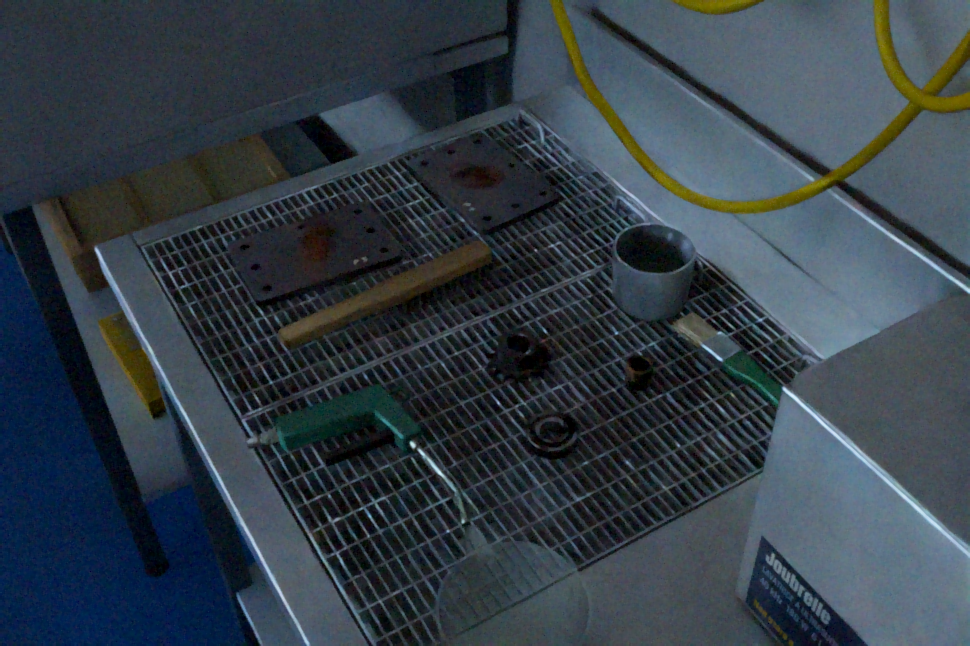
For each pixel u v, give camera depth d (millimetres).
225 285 1412
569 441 1061
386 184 1405
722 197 1341
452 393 1132
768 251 1286
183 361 1172
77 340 1635
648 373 1115
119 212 2362
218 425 1104
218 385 1164
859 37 1102
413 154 1453
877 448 711
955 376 757
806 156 1236
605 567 971
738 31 1258
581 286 1253
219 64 1468
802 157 1242
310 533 1006
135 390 2073
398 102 2256
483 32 1666
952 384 752
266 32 1476
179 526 2122
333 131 2704
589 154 1439
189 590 2016
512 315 1233
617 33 1430
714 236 1309
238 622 1849
